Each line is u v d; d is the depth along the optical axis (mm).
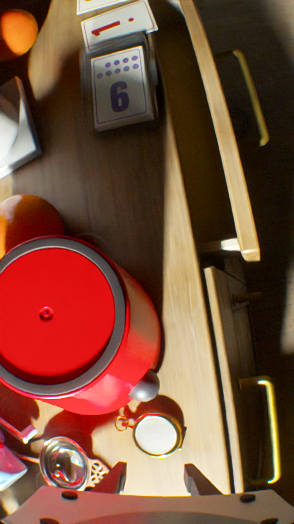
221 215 495
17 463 363
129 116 391
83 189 415
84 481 353
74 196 417
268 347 1101
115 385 300
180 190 387
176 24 541
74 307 284
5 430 412
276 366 1088
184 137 519
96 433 383
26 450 403
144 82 391
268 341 1103
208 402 358
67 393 264
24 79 455
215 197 500
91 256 293
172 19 527
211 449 351
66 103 433
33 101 446
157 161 396
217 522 66
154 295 383
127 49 402
